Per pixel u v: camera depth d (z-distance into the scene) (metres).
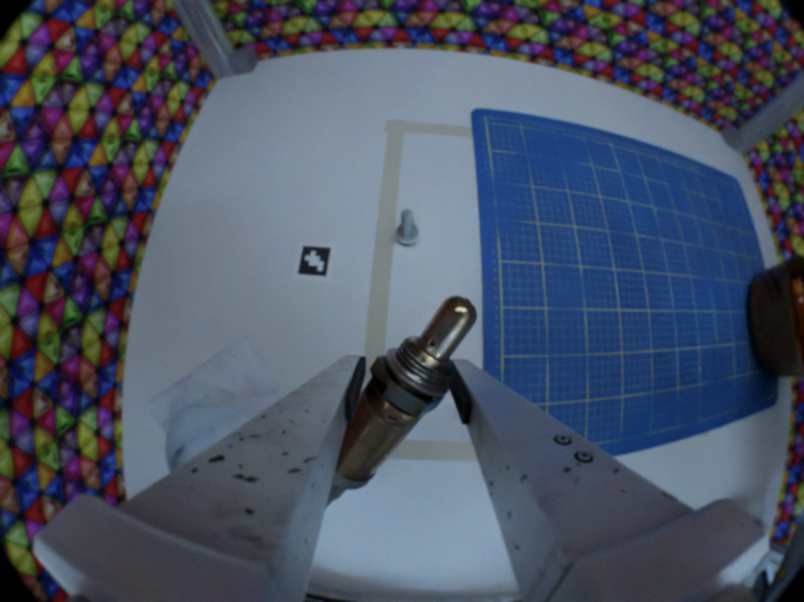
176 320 0.296
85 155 0.192
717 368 0.274
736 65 0.225
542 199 0.324
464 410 0.072
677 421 0.262
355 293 0.302
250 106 0.368
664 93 0.359
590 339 0.287
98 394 0.233
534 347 0.286
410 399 0.080
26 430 0.124
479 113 0.354
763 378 0.265
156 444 0.261
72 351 0.201
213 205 0.329
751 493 0.223
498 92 0.368
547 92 0.372
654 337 0.286
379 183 0.331
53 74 0.113
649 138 0.359
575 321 0.292
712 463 0.246
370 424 0.084
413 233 0.304
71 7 0.090
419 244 0.313
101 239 0.240
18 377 0.127
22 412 0.124
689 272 0.304
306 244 0.314
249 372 0.274
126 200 0.271
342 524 0.249
